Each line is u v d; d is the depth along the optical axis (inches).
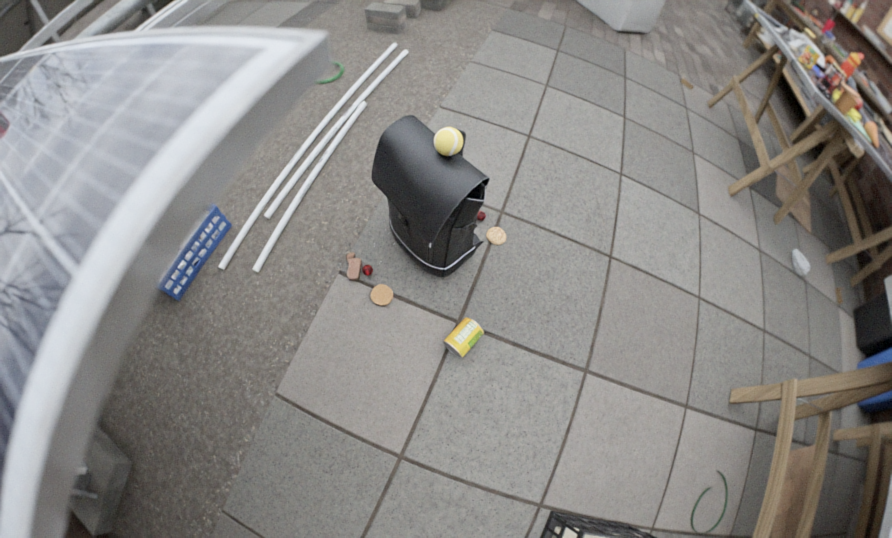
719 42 91.85
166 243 5.59
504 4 80.68
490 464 35.69
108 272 4.58
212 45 7.62
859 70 43.97
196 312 41.73
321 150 53.77
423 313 43.15
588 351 41.44
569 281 45.47
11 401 3.32
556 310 43.70
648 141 58.58
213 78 6.84
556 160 54.57
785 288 45.93
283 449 35.45
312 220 48.07
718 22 105.58
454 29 71.79
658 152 57.49
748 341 41.70
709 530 29.50
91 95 7.15
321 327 41.95
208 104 6.40
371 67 62.36
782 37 34.29
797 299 44.98
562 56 69.39
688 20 96.66
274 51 7.23
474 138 55.79
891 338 29.29
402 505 33.48
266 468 34.28
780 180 58.25
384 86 61.05
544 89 63.20
